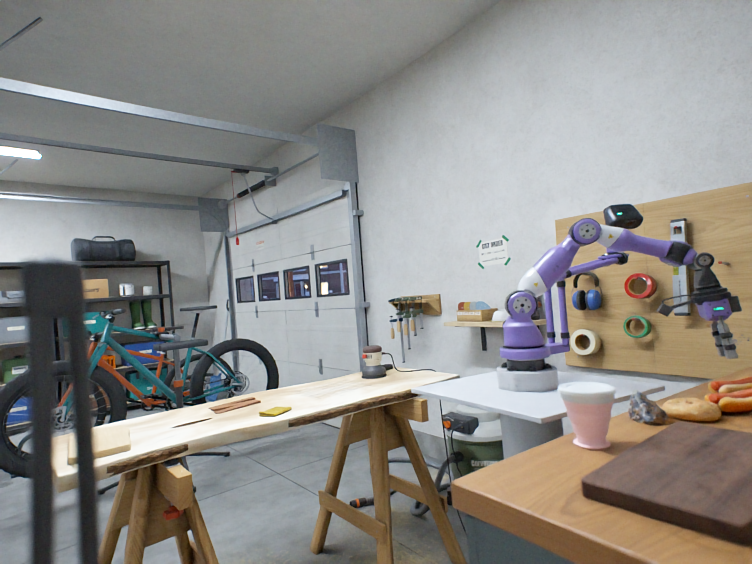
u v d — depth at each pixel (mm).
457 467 2455
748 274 1951
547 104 2590
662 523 587
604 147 2369
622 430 926
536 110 2642
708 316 1134
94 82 3448
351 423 2257
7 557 2651
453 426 2574
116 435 1591
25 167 5299
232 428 1610
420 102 3334
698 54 2074
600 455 804
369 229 3875
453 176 3129
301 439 4116
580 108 2454
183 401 3703
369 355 2285
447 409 3299
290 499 2934
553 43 2555
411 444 2152
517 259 2779
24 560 2593
